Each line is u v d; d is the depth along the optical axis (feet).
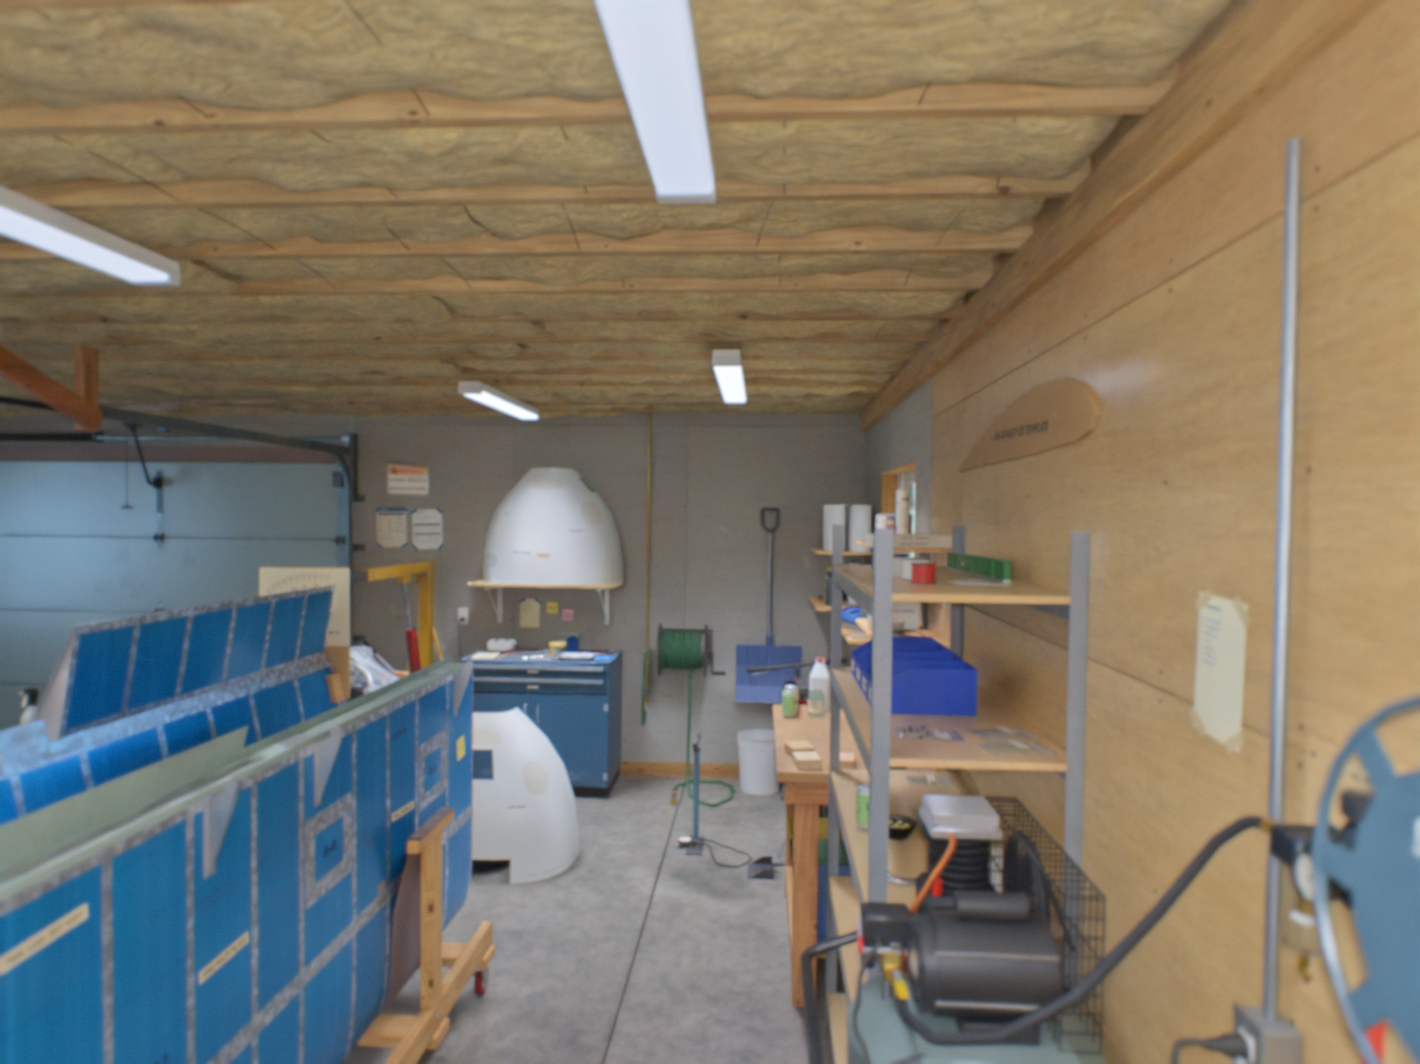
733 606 20.258
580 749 18.703
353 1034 8.086
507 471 20.529
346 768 7.806
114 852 5.000
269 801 6.583
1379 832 2.406
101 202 6.767
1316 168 3.689
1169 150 4.748
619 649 20.458
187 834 5.640
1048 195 6.364
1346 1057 3.429
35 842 4.824
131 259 7.370
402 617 20.782
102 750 7.362
